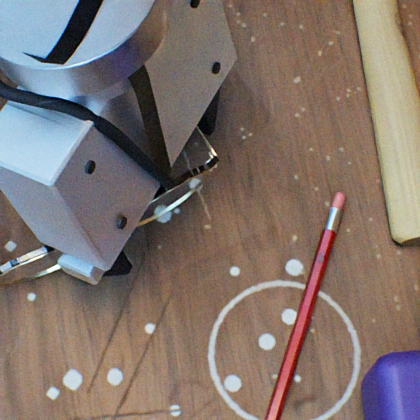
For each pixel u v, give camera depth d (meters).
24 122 0.425
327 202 0.572
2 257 0.556
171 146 0.492
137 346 0.540
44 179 0.409
